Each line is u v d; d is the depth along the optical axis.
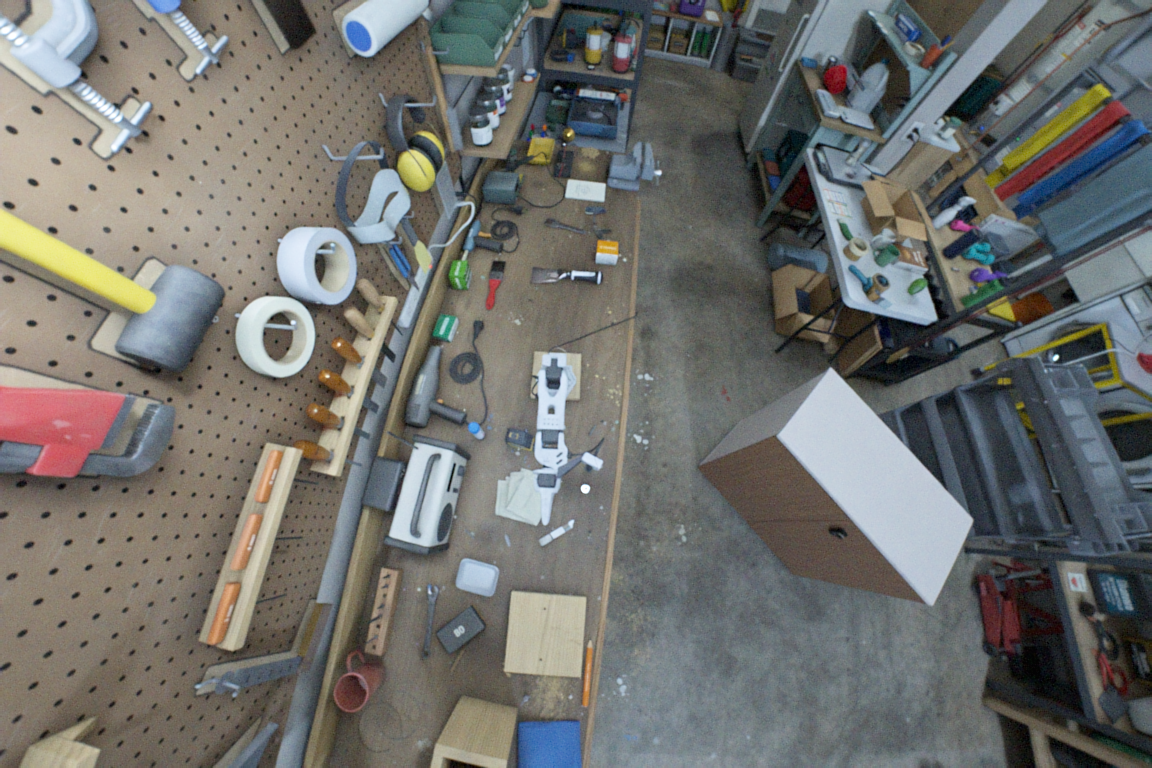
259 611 0.455
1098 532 0.851
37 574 0.219
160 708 0.313
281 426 0.484
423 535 0.708
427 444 0.776
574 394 0.987
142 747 0.294
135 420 0.284
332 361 0.592
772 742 1.399
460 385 0.990
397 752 0.659
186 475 0.341
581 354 1.049
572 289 1.128
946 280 1.471
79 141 0.214
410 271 0.787
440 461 0.767
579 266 1.164
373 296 0.624
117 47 0.222
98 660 0.259
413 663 0.731
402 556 0.817
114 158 0.238
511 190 1.184
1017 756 1.389
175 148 0.281
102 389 0.255
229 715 0.401
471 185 1.166
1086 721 1.136
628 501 1.792
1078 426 1.042
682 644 1.551
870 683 1.506
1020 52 2.697
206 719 0.367
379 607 0.726
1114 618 1.255
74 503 0.241
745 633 1.580
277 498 0.431
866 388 2.133
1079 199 1.000
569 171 1.321
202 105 0.295
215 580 0.382
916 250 1.563
